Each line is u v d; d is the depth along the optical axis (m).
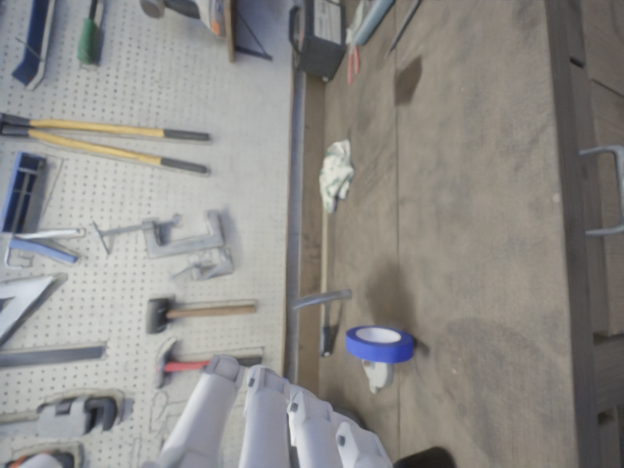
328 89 0.848
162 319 0.629
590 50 0.312
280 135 0.839
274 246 0.802
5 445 0.545
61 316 0.599
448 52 0.326
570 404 0.188
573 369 0.189
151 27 0.722
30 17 0.581
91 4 0.647
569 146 0.212
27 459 0.532
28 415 0.563
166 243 0.693
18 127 0.578
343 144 0.673
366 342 0.335
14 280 0.573
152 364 0.658
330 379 0.698
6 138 0.588
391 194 0.443
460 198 0.298
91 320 0.619
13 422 0.535
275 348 0.775
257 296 0.770
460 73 0.305
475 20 0.287
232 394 0.067
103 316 0.629
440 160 0.332
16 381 0.560
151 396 0.651
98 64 0.667
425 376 0.340
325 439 0.067
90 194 0.639
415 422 0.354
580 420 0.186
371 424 0.470
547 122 0.212
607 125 0.312
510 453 0.227
